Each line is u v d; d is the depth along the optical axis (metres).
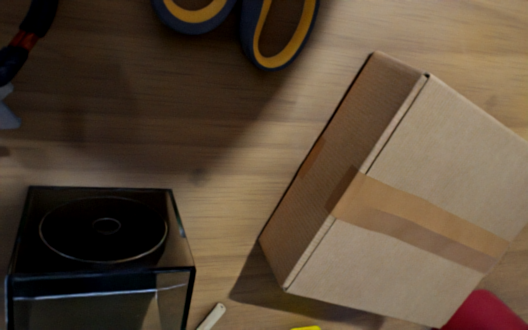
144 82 0.232
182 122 0.249
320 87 0.269
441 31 0.282
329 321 0.374
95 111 0.229
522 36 0.307
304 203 0.272
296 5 0.241
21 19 0.200
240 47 0.241
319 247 0.255
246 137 0.267
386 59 0.255
